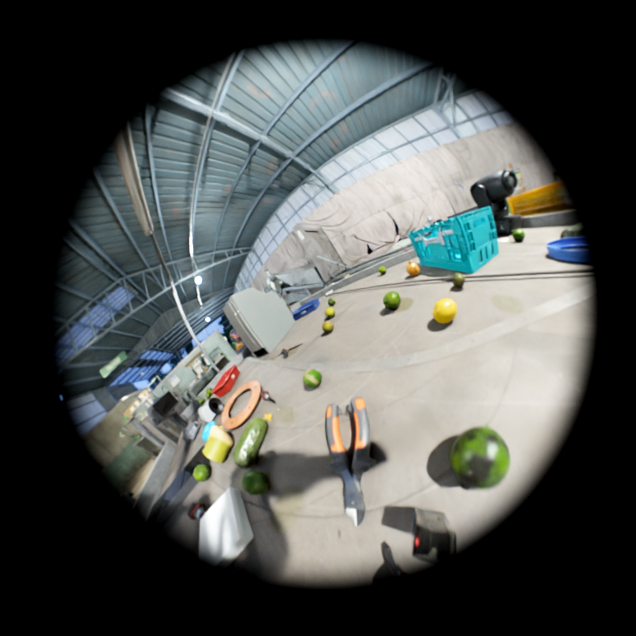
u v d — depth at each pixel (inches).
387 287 21.76
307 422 6.71
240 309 23.23
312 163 61.90
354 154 46.78
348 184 77.37
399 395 5.29
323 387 9.76
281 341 29.89
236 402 12.81
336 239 118.88
